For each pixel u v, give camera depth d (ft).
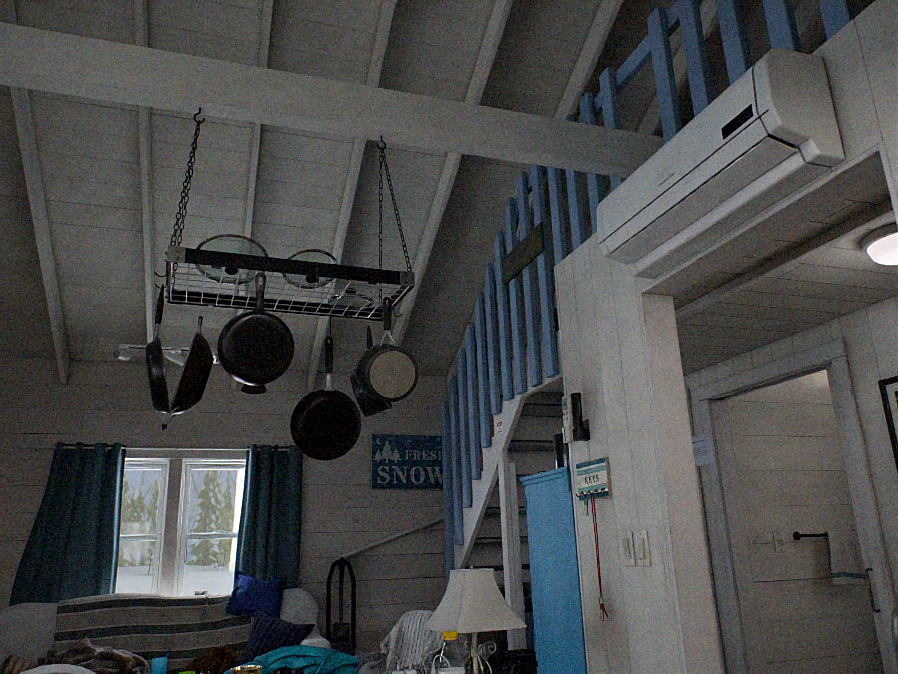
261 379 7.069
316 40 13.526
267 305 8.700
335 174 15.788
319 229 16.834
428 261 18.178
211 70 8.493
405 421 20.961
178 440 18.816
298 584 18.753
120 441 18.363
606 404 8.637
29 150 13.603
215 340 18.950
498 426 15.314
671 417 7.707
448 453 18.270
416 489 20.489
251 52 13.481
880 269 8.395
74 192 15.012
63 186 14.866
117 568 17.395
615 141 10.210
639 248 7.348
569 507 9.399
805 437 13.649
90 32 12.724
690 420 13.136
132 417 18.622
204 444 18.994
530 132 9.764
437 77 14.506
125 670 14.362
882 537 9.305
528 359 14.053
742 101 5.699
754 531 12.676
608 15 13.609
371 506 19.942
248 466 19.055
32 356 18.245
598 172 10.257
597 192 11.586
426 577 19.932
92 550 17.132
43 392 18.121
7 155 14.153
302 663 8.131
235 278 7.712
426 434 21.054
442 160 16.000
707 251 7.002
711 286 8.759
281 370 7.146
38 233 14.892
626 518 8.082
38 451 17.697
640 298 8.067
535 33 14.175
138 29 12.261
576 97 14.720
